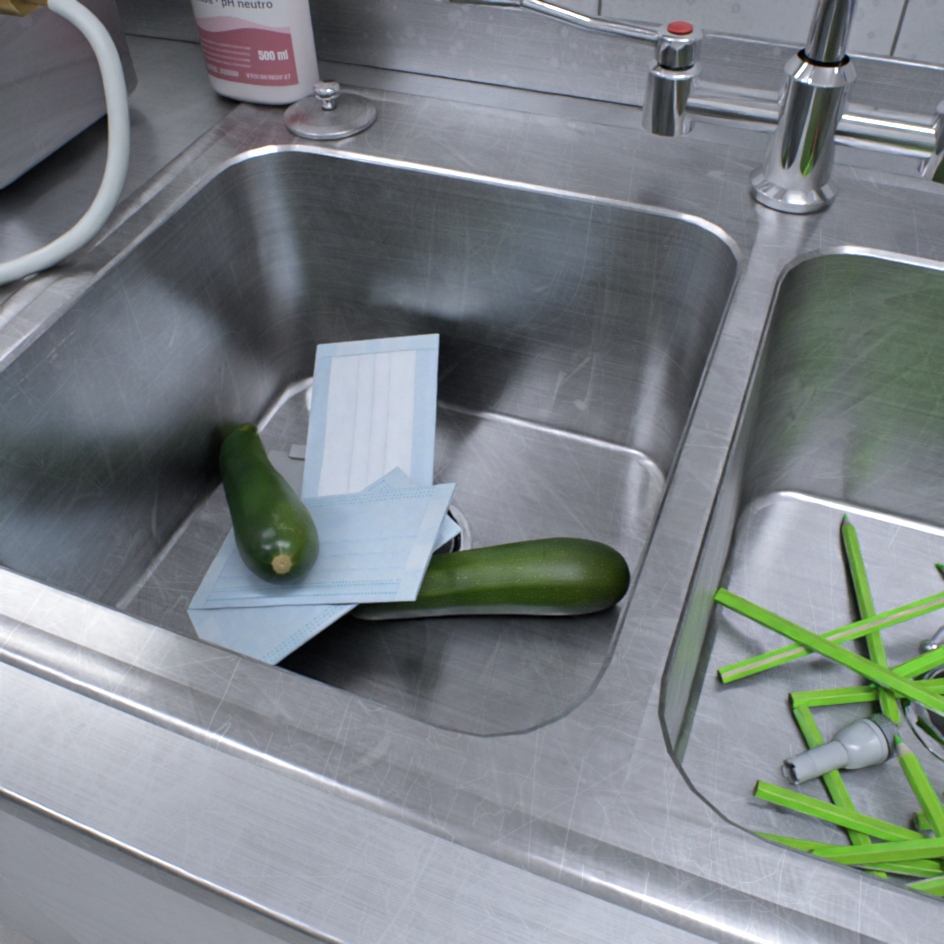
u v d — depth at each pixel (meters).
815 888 0.299
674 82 0.551
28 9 0.521
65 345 0.533
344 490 0.664
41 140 0.614
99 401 0.570
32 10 0.524
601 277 0.625
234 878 0.309
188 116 0.688
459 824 0.316
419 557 0.568
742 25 0.618
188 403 0.655
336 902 0.303
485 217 0.628
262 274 0.700
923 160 0.535
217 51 0.668
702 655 0.587
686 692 0.521
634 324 0.639
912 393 0.593
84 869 0.537
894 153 0.538
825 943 0.286
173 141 0.661
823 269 0.553
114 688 0.355
